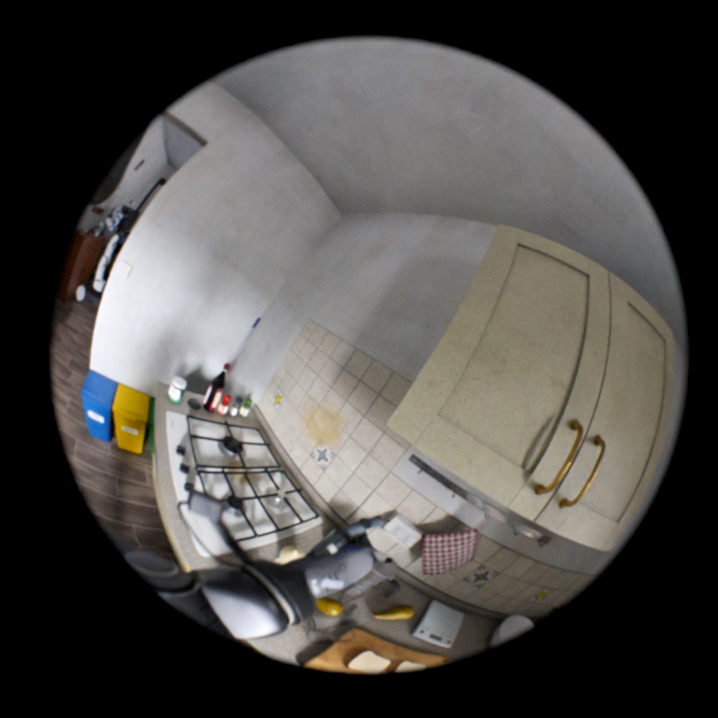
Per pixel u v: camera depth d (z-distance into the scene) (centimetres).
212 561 16.2
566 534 10.9
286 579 5.9
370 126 50.4
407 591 32.0
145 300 63.4
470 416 30.9
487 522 39.2
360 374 78.8
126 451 47.4
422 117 36.0
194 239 74.5
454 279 75.8
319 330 98.8
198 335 104.6
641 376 11.2
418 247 91.0
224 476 44.0
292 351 103.8
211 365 120.5
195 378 112.5
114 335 48.1
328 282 111.8
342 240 124.4
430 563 35.0
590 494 12.2
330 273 114.5
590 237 33.9
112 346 47.9
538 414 24.9
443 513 46.5
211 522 7.0
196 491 7.4
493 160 40.7
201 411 66.1
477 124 27.7
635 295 13.4
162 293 72.5
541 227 53.4
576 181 20.0
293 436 83.1
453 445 29.8
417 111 33.5
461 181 62.0
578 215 31.8
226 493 41.1
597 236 30.0
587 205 24.0
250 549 28.0
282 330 116.5
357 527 14.5
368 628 13.0
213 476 43.1
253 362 121.4
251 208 91.7
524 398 27.2
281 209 107.0
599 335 20.6
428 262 84.9
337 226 138.5
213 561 16.4
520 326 31.3
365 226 120.0
